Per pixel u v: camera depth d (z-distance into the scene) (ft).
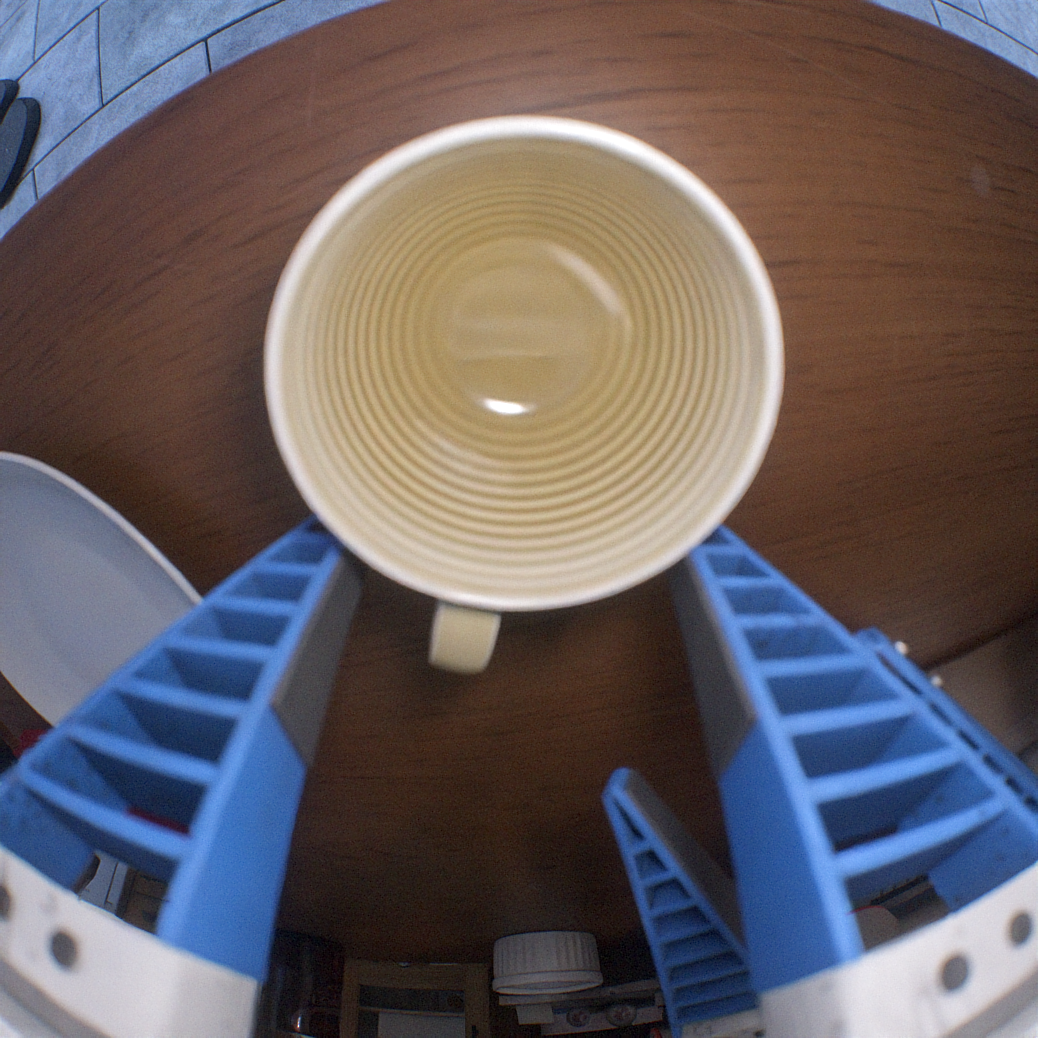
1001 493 0.419
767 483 0.399
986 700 0.468
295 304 0.179
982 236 0.276
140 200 0.245
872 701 0.183
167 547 0.400
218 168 0.247
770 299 0.179
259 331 0.314
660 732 0.565
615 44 0.224
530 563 0.276
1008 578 0.494
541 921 0.985
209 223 0.267
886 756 0.174
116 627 0.424
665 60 0.230
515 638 0.470
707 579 0.238
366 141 0.254
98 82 1.759
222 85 0.212
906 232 0.285
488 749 0.563
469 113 0.250
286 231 0.280
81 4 1.128
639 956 3.462
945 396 0.359
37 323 0.274
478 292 0.301
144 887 4.326
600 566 0.263
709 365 0.251
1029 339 0.323
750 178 0.274
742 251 0.170
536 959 0.966
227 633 0.214
